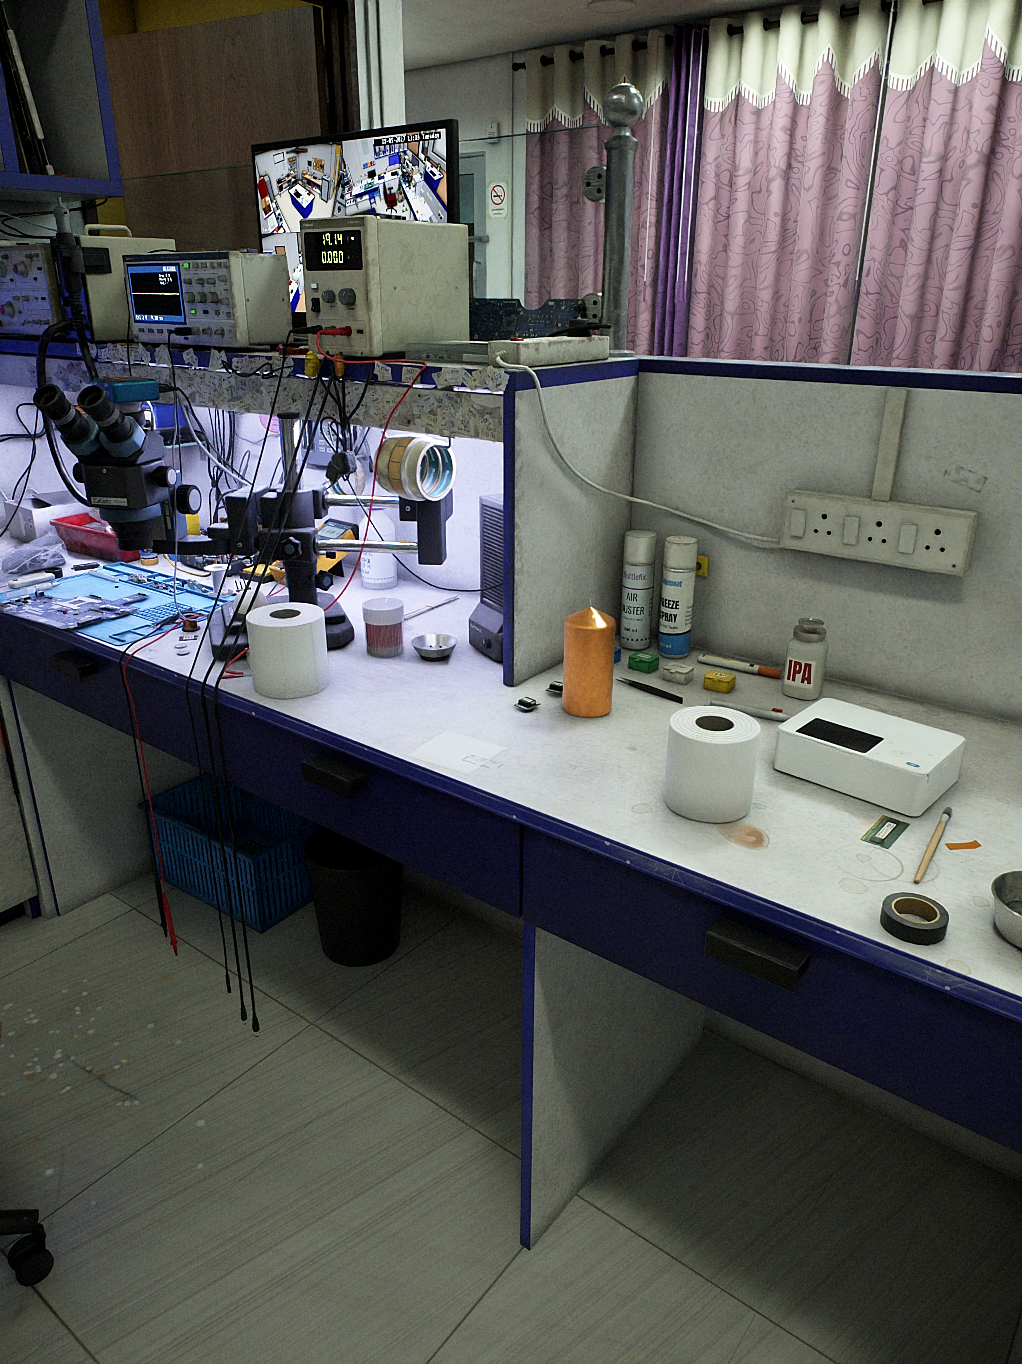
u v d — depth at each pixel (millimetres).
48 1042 1812
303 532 1546
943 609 1335
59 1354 1282
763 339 5137
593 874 1083
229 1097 1688
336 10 2846
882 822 1075
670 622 1527
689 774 1062
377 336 1430
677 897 1018
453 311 1546
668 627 1532
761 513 1457
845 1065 950
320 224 1418
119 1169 1550
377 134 1612
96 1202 1494
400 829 1276
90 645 1642
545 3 4731
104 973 1994
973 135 4288
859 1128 1627
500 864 1174
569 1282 1374
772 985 975
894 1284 1372
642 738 1277
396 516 1938
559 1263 1401
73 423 1378
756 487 1450
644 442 1543
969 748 1249
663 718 1336
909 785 1074
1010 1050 838
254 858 2032
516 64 5571
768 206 4912
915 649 1376
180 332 1634
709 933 963
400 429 1436
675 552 1483
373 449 1921
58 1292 1361
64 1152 1582
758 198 5024
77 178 2071
